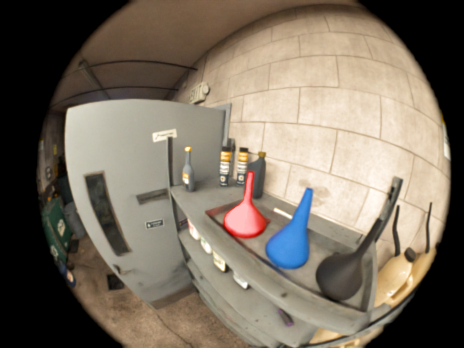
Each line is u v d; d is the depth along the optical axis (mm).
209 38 769
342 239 348
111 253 428
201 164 893
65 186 768
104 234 400
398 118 197
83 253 635
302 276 230
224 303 561
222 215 469
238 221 378
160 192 698
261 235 383
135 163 539
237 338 599
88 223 309
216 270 533
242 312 325
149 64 1011
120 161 466
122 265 487
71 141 180
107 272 762
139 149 540
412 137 156
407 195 202
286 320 261
